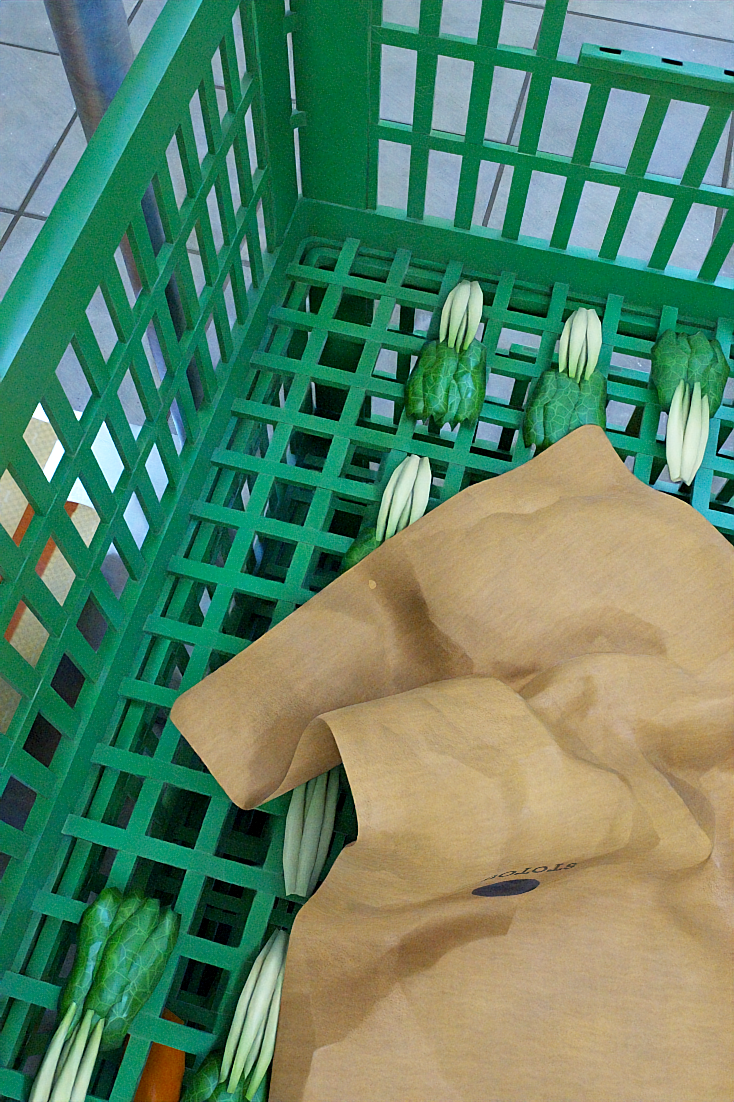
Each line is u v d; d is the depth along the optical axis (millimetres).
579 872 362
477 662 415
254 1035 351
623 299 521
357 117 464
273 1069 346
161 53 310
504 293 519
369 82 446
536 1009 351
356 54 434
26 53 1442
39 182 1332
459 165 1349
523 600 417
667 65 399
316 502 463
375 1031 350
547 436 468
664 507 439
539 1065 340
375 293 519
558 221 489
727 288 494
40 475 304
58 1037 350
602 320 517
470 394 476
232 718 378
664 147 1367
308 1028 350
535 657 416
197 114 1389
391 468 472
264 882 387
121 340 344
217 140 384
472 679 362
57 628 347
